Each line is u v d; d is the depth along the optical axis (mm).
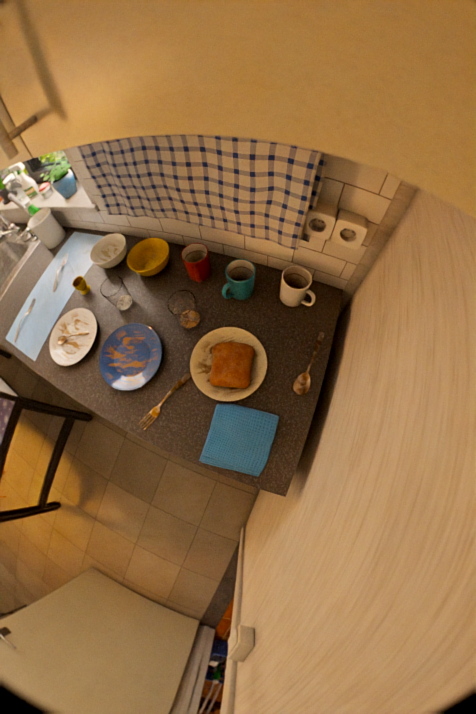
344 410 481
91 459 1349
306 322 680
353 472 324
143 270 754
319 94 80
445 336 213
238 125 112
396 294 385
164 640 634
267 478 530
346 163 368
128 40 58
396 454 235
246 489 1293
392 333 364
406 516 165
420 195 330
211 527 1203
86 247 832
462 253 199
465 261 192
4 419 766
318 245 598
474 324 166
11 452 1321
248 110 101
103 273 773
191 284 738
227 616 935
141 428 579
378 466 263
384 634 81
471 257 181
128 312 708
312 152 318
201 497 1276
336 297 710
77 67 70
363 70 58
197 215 553
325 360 637
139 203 561
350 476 328
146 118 116
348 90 72
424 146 80
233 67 76
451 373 187
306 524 400
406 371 283
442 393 193
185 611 945
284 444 560
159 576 1054
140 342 664
